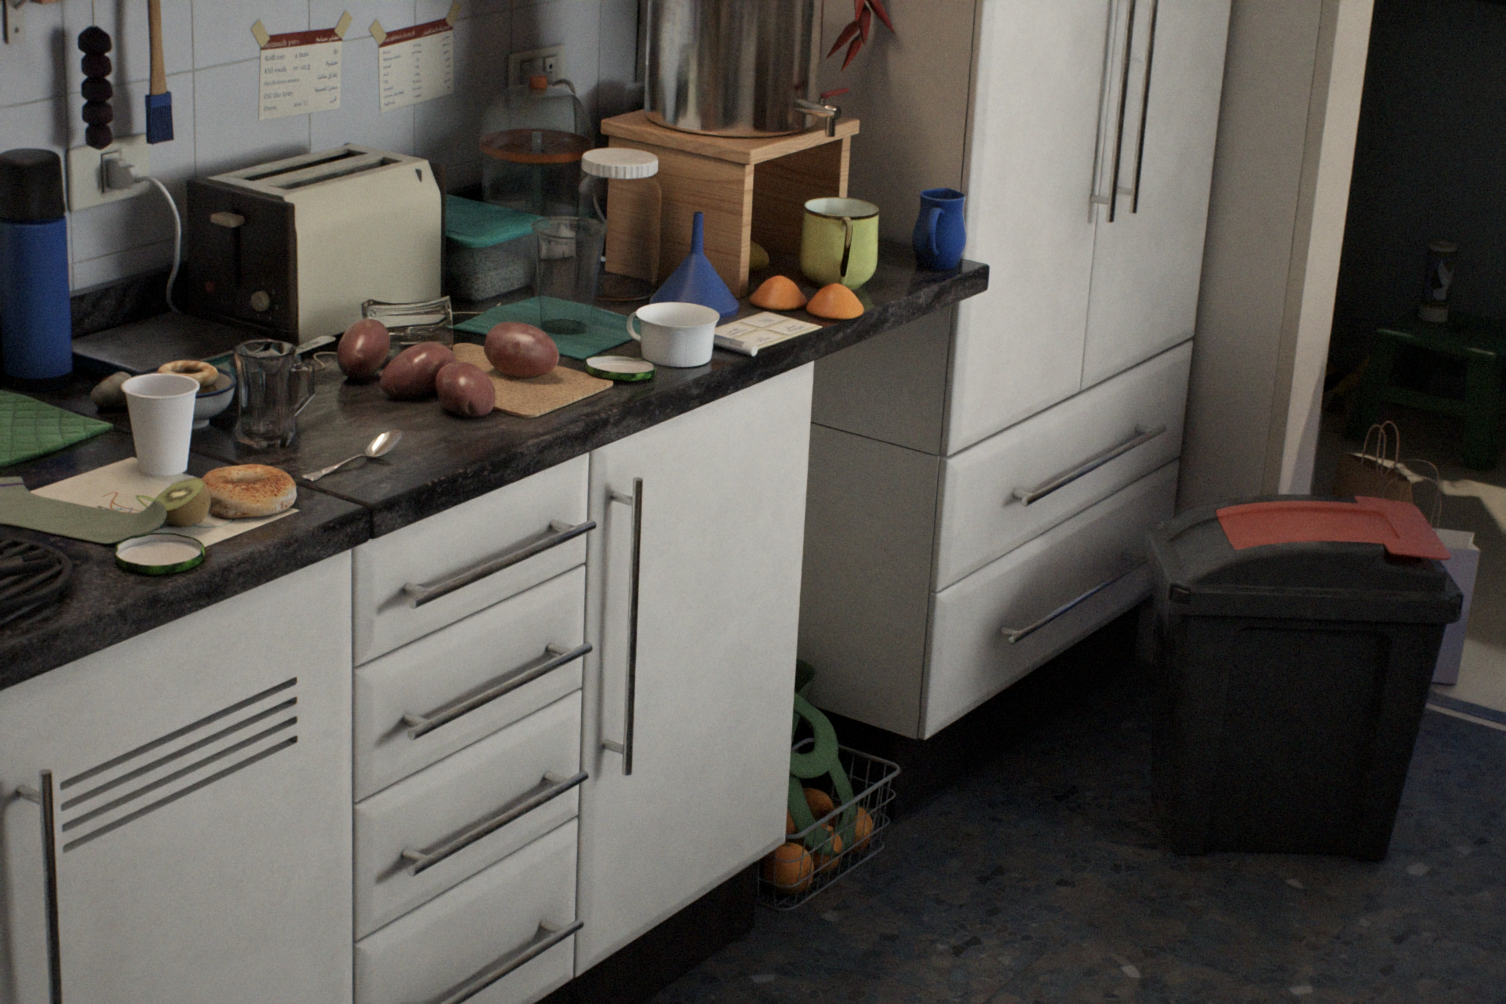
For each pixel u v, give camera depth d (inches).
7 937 100.47
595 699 129.14
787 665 143.36
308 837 113.64
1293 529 158.40
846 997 145.18
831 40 151.68
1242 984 148.54
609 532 126.61
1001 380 157.52
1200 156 172.80
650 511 129.03
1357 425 235.17
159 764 105.24
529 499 120.77
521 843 127.07
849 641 162.30
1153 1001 146.39
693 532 132.61
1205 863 161.44
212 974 110.65
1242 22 172.06
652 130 140.86
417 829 119.82
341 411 121.31
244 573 105.18
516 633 122.42
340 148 135.42
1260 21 171.37
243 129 134.16
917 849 161.25
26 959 101.55
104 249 128.46
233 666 107.16
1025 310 157.88
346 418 120.47
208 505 106.91
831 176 146.52
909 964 148.73
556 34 152.78
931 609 158.39
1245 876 160.17
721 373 129.79
